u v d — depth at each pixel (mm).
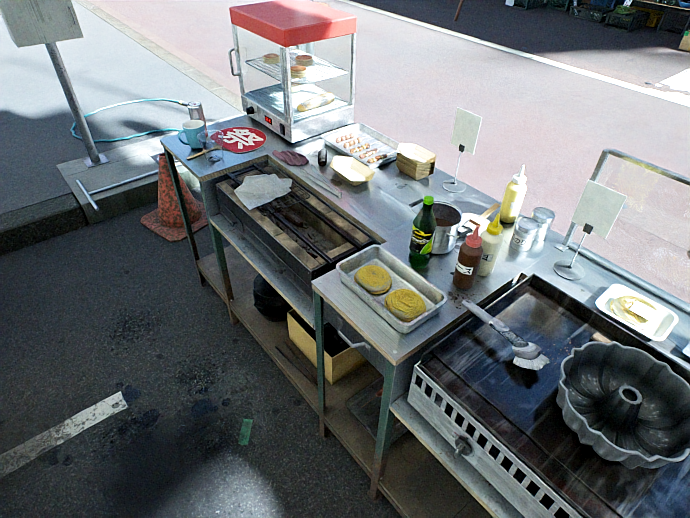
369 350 1168
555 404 974
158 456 1714
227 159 1751
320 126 1876
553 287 1200
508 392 994
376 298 1199
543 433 923
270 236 1438
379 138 1888
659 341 1109
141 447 1739
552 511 872
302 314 1408
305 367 1809
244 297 2122
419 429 1127
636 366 980
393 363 1066
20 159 3091
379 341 1093
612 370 1003
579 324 1147
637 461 815
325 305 1275
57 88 4058
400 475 1515
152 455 1717
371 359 1185
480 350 1079
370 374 1814
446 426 1054
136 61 4643
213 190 1720
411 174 1646
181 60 4692
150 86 4135
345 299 1197
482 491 1017
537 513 912
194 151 1794
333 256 1351
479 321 1148
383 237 1401
